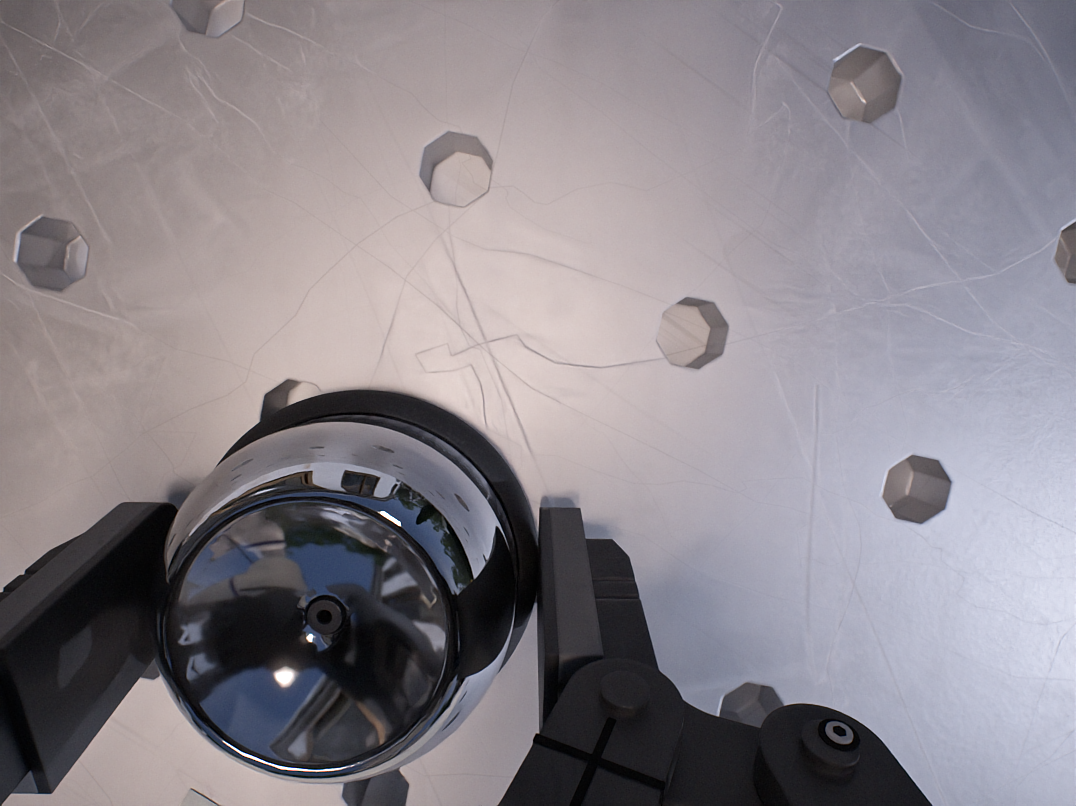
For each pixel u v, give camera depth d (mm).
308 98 110
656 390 115
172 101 110
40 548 117
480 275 113
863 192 113
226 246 112
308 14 109
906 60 111
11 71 109
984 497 118
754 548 118
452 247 113
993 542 118
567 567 89
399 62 110
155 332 113
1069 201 113
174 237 112
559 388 115
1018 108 112
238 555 85
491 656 89
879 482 117
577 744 60
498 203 112
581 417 116
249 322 113
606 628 83
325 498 82
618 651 79
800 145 112
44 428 115
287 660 89
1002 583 119
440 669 84
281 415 106
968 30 111
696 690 120
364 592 89
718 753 65
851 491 117
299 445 87
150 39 109
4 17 109
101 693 89
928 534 118
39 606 79
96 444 115
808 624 119
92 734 87
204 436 115
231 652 87
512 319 114
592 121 111
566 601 82
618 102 111
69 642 82
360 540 86
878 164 112
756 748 66
